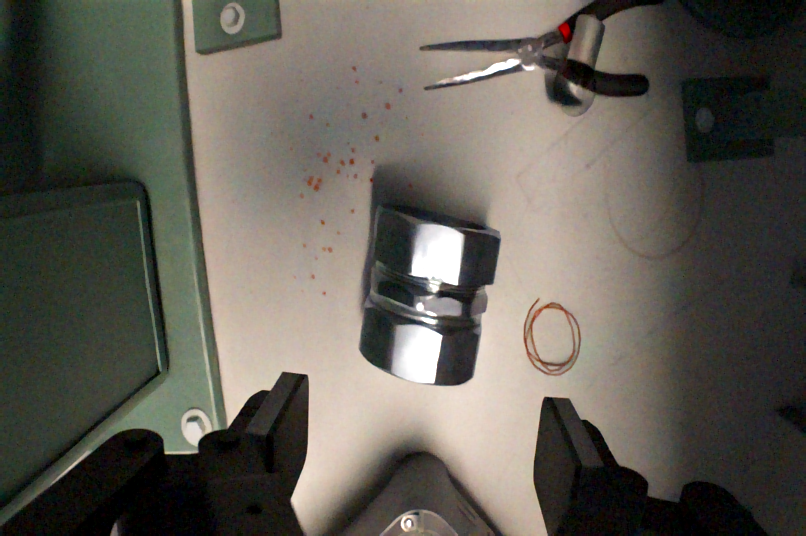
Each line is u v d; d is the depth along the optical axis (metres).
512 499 0.328
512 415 0.321
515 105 0.300
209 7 0.295
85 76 0.304
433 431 0.326
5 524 0.074
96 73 0.303
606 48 0.291
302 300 0.323
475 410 0.323
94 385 0.236
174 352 0.319
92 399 0.233
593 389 0.315
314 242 0.319
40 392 0.196
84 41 0.301
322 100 0.309
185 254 0.312
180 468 0.108
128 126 0.305
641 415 0.315
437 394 0.323
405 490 0.291
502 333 0.316
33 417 0.190
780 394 0.305
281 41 0.306
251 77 0.310
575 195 0.303
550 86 0.297
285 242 0.320
